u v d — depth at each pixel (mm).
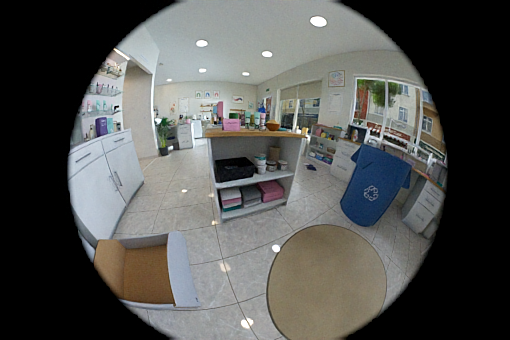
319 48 1267
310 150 2647
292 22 690
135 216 632
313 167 2100
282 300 324
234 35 1178
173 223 723
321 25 552
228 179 705
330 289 327
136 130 1551
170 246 357
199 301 265
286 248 650
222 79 3956
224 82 4260
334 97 1811
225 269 493
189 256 517
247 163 865
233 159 859
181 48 1204
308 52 1561
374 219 649
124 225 485
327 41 932
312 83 2316
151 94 1405
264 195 940
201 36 1006
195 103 4195
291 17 564
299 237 732
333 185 1492
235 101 4953
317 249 620
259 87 4816
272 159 983
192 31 759
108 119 377
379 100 2513
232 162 866
